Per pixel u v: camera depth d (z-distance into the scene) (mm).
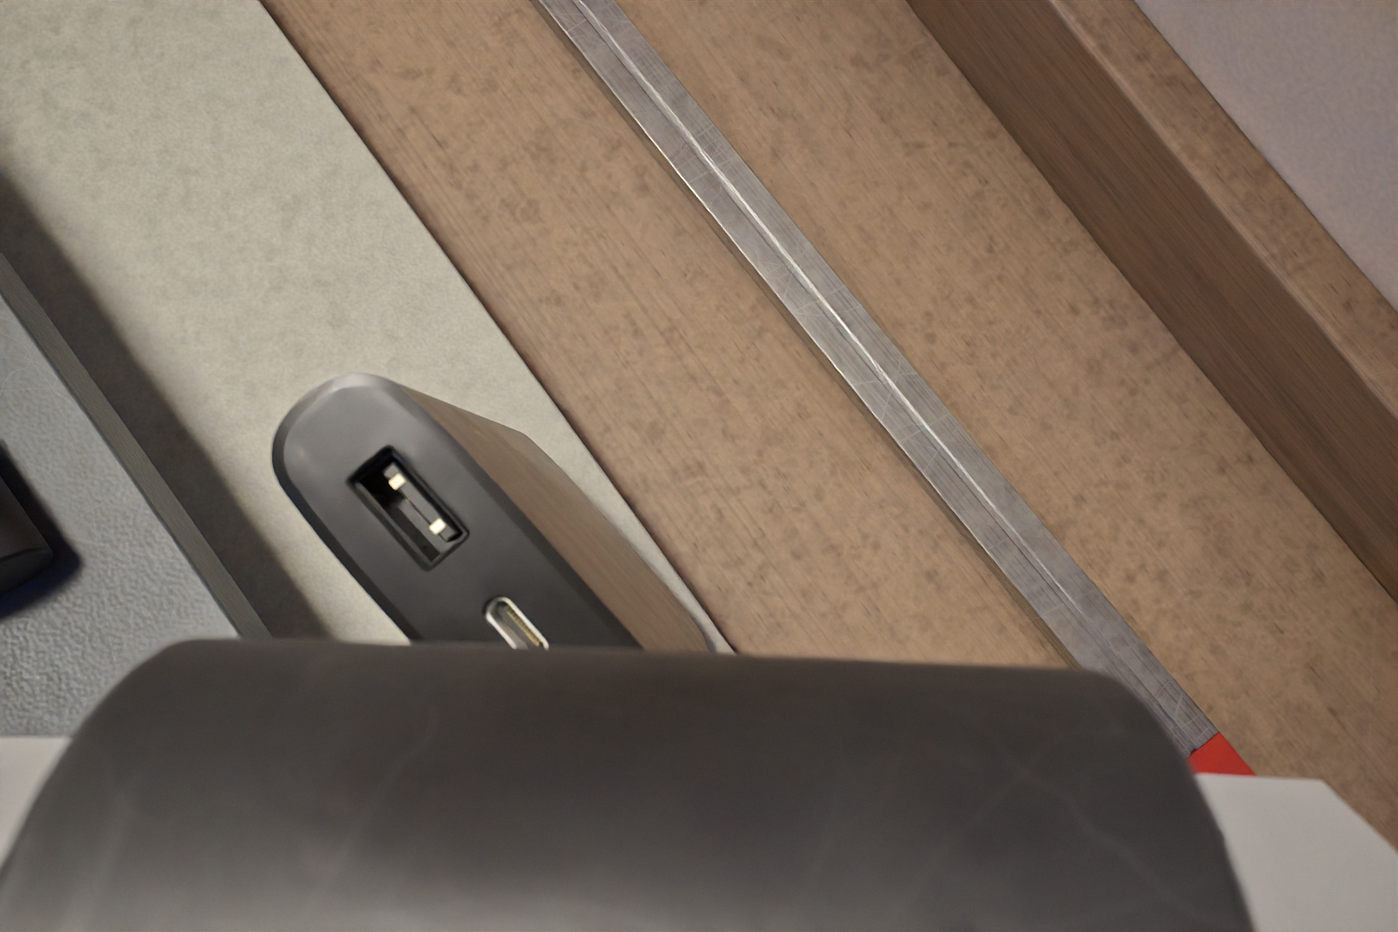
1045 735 75
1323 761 353
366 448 143
